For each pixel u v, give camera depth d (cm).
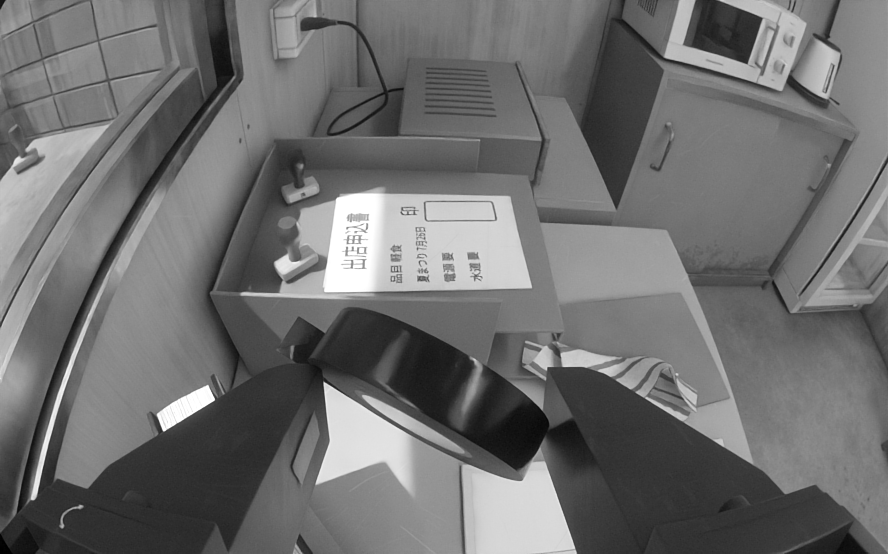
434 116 74.5
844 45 108.4
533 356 53.3
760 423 125.4
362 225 52.5
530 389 51.7
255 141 55.1
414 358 9.7
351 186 57.5
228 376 48.1
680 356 55.4
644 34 110.4
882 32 87.2
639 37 115.6
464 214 55.1
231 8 38.1
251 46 48.6
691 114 109.1
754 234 147.3
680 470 7.6
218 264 45.8
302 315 41.0
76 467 19.3
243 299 39.1
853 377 137.7
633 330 57.8
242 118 49.6
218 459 7.5
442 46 135.1
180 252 36.8
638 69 112.8
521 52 137.4
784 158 121.5
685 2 89.5
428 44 134.4
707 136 114.1
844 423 123.5
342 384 12.4
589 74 143.1
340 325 11.1
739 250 153.5
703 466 7.6
